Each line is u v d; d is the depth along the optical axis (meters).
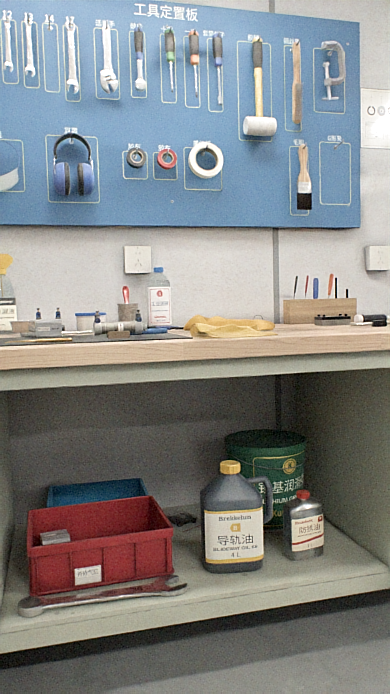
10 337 1.514
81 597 1.287
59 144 1.750
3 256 1.688
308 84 1.939
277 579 1.375
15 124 1.715
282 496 1.650
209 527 1.402
